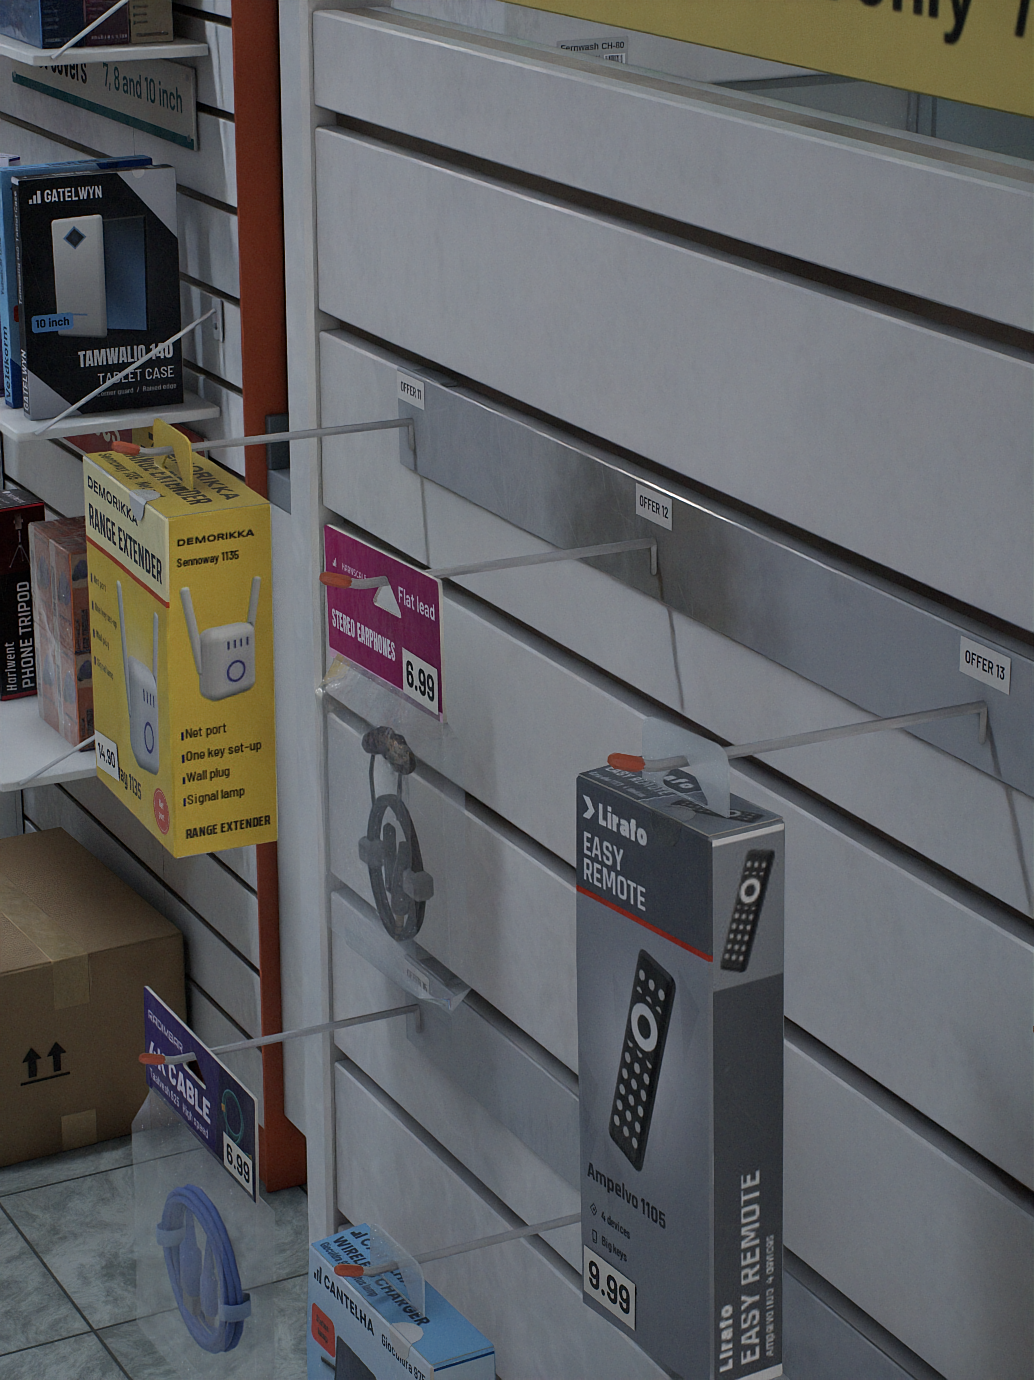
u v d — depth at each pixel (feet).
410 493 4.594
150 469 4.399
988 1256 3.508
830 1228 3.820
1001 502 3.254
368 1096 5.125
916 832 3.503
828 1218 3.820
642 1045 3.233
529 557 3.836
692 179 3.718
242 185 10.409
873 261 3.398
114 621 4.459
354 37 4.516
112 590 4.446
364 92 4.515
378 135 4.586
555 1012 4.429
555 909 4.375
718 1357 3.227
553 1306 4.596
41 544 11.232
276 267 10.564
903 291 3.360
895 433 3.413
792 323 3.567
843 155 3.418
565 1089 4.416
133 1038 12.055
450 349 4.393
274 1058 11.552
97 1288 11.051
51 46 10.317
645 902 3.175
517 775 4.417
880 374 3.421
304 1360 10.593
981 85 3.245
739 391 3.698
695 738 3.968
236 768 4.352
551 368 4.124
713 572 3.803
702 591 3.836
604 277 3.953
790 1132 3.872
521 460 4.225
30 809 13.762
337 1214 5.346
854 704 3.578
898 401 3.397
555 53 4.166
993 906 3.445
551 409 4.143
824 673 3.610
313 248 4.760
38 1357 10.608
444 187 4.328
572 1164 4.437
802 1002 3.794
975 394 3.266
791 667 3.675
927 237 3.299
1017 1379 3.495
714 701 3.871
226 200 10.548
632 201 3.857
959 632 3.343
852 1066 3.781
